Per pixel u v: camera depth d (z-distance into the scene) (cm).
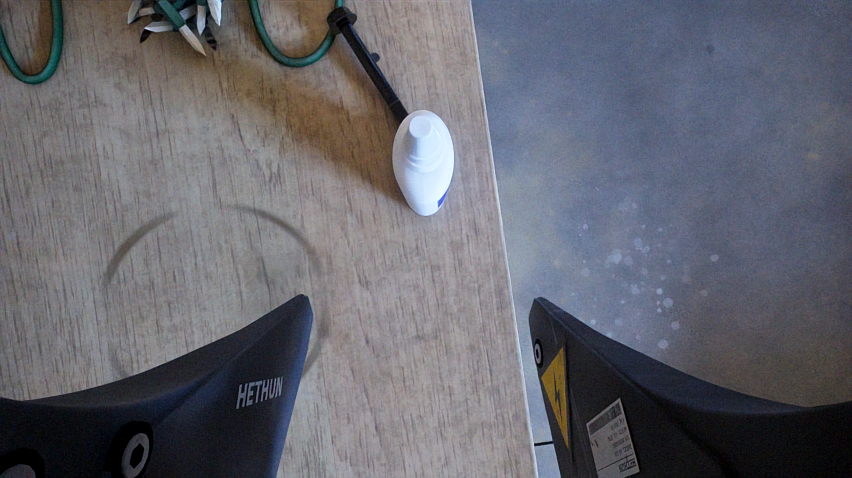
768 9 114.3
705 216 113.3
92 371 27.7
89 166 28.0
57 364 27.8
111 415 6.1
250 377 10.3
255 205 27.9
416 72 28.0
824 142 113.4
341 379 27.6
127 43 28.2
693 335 112.6
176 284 27.8
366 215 27.8
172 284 27.8
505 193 113.8
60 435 5.3
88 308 27.8
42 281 27.9
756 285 112.7
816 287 112.6
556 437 12.8
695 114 113.9
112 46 28.2
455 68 28.0
